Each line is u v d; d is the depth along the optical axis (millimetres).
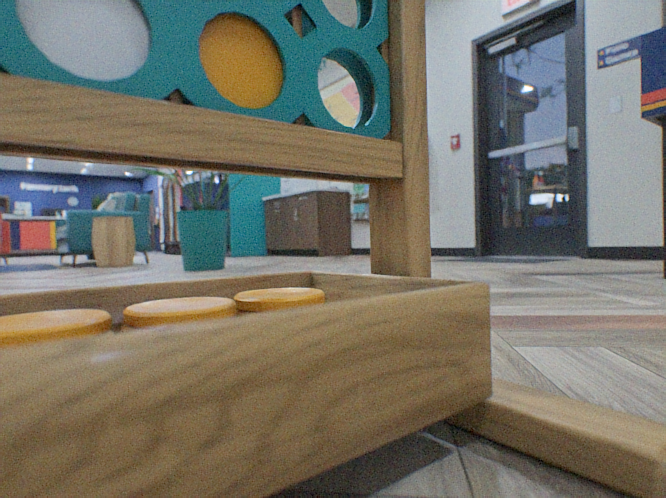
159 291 485
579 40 3300
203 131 345
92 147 298
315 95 431
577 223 3481
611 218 3177
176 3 345
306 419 265
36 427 180
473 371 375
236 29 387
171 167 382
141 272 3173
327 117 440
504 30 3798
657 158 2936
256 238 6429
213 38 374
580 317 985
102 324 359
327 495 322
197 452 223
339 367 282
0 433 173
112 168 13103
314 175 471
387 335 309
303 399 264
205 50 370
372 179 525
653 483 295
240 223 6268
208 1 362
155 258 6721
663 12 2842
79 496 190
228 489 233
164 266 4005
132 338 204
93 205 6840
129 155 355
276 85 413
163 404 212
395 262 507
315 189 5293
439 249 4486
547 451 354
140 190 15111
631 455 305
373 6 486
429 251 513
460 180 4246
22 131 272
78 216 4314
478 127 4062
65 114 287
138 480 205
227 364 233
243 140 367
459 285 370
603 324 902
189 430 220
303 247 5590
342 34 453
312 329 268
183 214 3132
